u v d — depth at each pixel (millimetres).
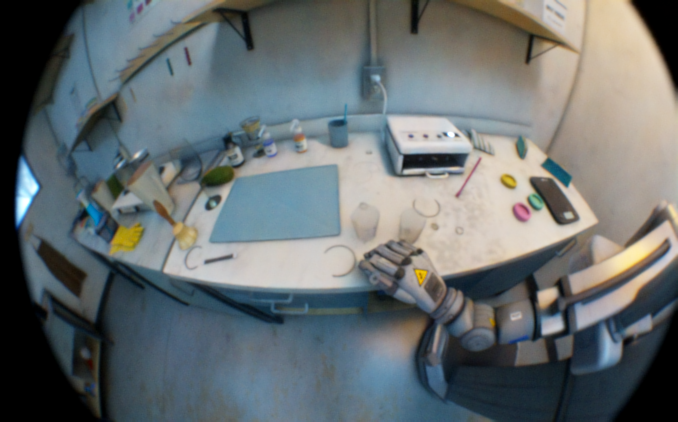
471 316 229
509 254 347
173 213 487
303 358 867
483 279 542
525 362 629
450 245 383
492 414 217
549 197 432
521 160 604
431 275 263
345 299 514
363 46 519
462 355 640
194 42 386
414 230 417
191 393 528
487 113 695
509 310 207
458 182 520
